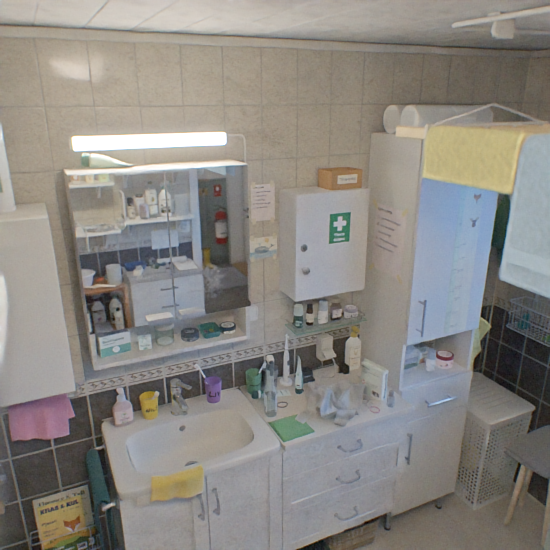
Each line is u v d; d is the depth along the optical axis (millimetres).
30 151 1674
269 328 2295
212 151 1934
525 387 2778
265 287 2219
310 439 1973
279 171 2078
